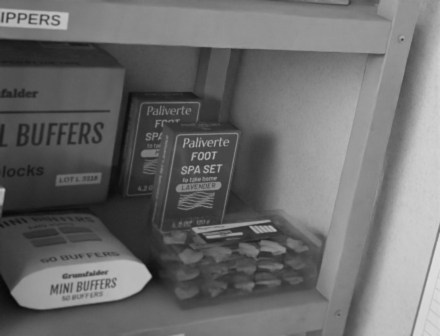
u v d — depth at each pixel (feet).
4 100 4.037
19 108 4.086
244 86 5.165
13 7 2.868
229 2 3.408
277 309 3.886
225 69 4.967
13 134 4.111
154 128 4.537
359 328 4.329
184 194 4.282
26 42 4.359
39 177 4.248
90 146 4.336
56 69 4.118
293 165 4.774
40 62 4.129
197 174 4.284
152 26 3.137
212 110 5.010
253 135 5.087
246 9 3.359
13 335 3.361
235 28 3.314
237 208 4.727
